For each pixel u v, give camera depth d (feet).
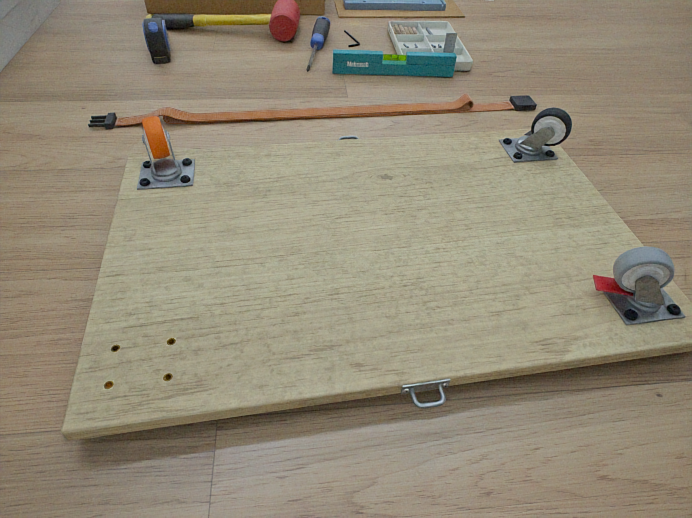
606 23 3.631
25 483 1.224
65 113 2.437
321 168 1.991
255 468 1.274
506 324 1.477
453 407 1.418
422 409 1.410
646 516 1.233
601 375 1.515
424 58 2.810
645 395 1.473
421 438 1.350
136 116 2.413
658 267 1.410
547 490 1.267
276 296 1.514
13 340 1.511
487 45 3.252
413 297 1.535
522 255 1.688
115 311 1.447
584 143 2.452
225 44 3.085
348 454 1.310
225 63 2.899
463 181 1.971
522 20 3.600
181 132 2.363
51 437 1.307
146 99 2.567
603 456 1.336
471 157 2.093
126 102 2.537
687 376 1.526
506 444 1.348
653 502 1.258
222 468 1.270
